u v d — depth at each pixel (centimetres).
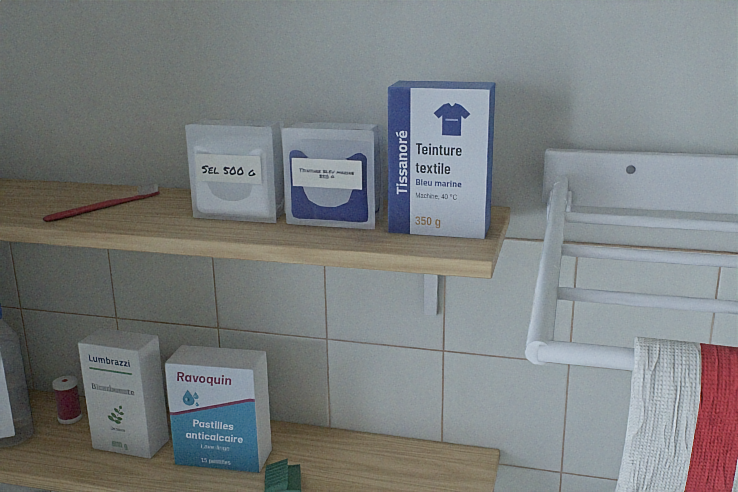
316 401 108.1
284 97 96.5
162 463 101.2
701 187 84.9
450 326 99.7
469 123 78.5
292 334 105.8
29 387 120.0
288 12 93.2
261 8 93.8
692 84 84.8
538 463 102.6
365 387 105.5
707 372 45.4
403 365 103.0
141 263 108.2
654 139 87.4
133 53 99.7
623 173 86.4
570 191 88.1
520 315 96.9
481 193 80.4
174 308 109.1
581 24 85.6
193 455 100.0
